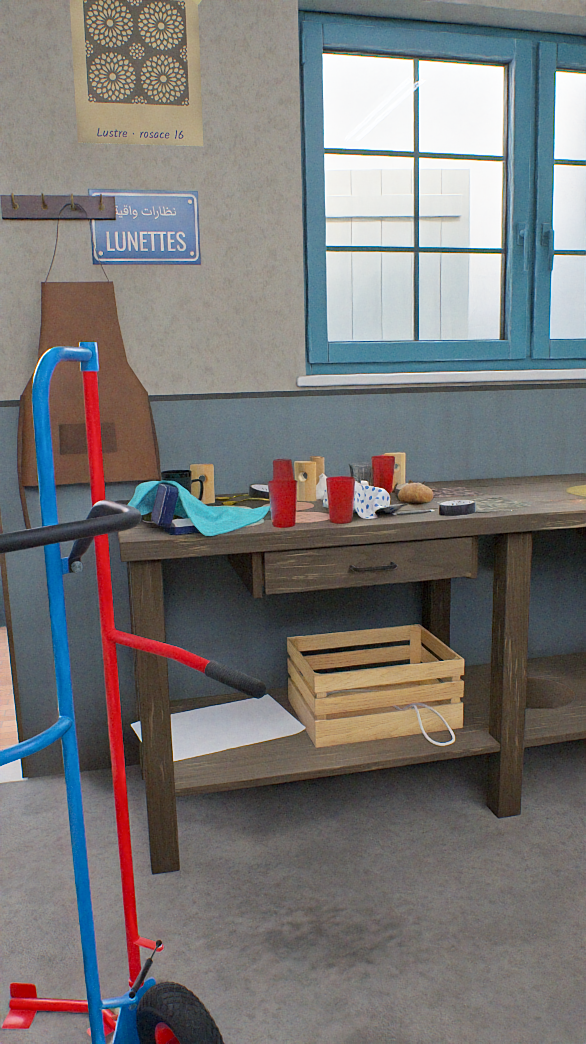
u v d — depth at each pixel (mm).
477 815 2133
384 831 2071
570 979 1539
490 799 2146
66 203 2073
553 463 2601
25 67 2039
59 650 1072
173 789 1881
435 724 2150
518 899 1785
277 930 1708
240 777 1935
